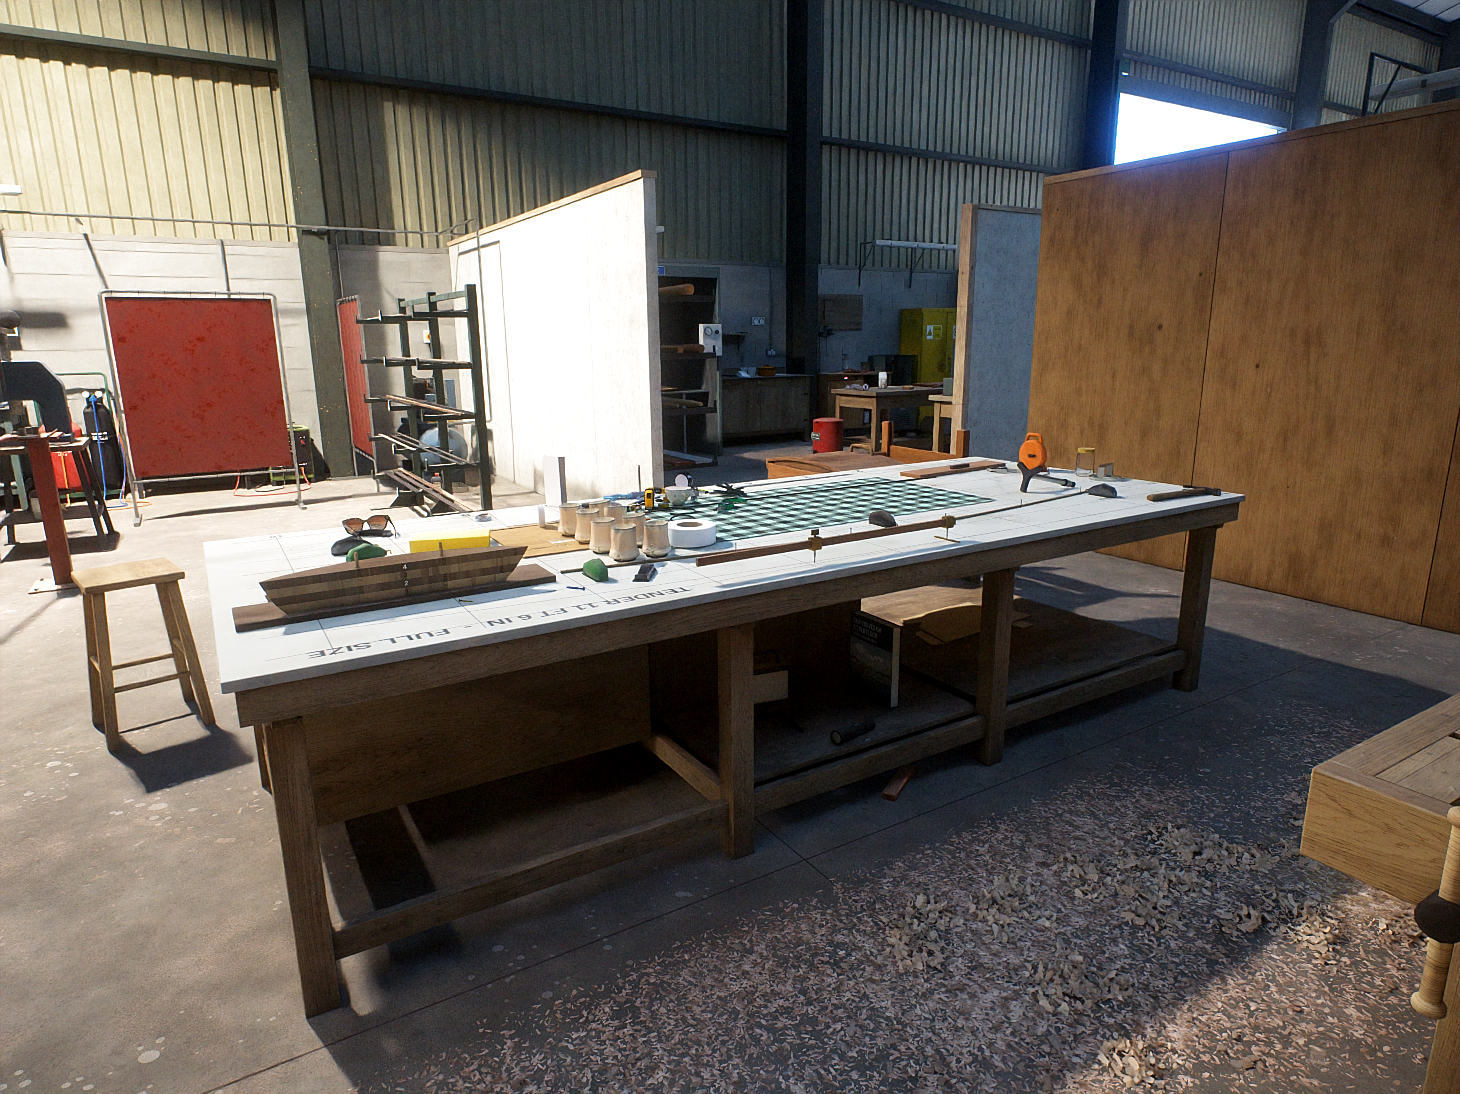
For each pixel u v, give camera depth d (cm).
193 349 706.0
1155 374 523.7
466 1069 172.4
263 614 193.1
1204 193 485.5
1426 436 412.7
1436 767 111.3
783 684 275.2
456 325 983.9
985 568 263.9
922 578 250.5
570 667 257.2
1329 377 444.4
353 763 229.2
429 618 194.8
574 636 195.9
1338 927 210.3
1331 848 111.0
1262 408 474.1
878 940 207.9
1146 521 303.1
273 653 173.9
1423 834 102.1
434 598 207.5
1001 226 738.2
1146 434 533.7
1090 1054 174.4
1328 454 449.4
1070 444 580.8
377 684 174.9
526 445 831.0
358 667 171.6
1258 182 461.0
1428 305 405.5
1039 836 250.3
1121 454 549.8
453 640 180.7
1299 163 443.4
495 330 866.0
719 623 216.1
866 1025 182.4
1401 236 410.9
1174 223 502.0
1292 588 472.9
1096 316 552.2
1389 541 431.2
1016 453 802.1
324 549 260.6
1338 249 433.6
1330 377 444.0
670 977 196.7
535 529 282.2
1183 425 513.0
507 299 822.9
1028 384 792.9
